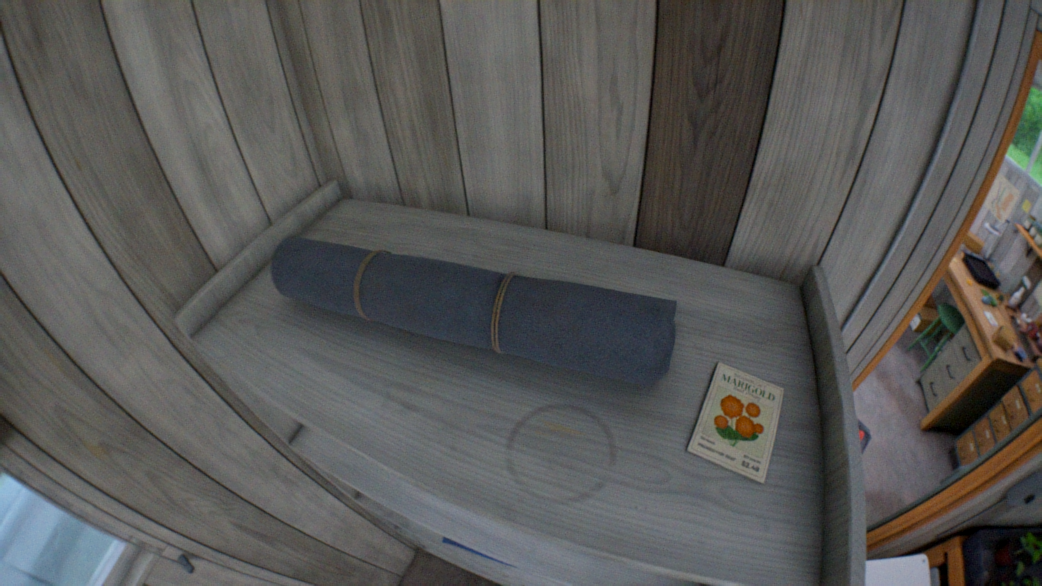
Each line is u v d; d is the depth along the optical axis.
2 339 0.199
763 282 0.470
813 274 0.421
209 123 0.457
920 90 0.248
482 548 0.545
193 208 0.471
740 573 0.229
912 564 0.552
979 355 1.213
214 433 0.562
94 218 0.318
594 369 0.352
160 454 0.449
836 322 0.357
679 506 0.281
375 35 0.481
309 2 0.469
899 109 0.276
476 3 0.408
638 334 0.327
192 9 0.354
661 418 0.346
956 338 1.452
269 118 0.562
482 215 0.642
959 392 1.277
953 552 0.619
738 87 0.361
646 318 0.331
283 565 0.744
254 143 0.549
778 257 0.472
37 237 0.240
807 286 0.435
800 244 0.444
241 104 0.500
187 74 0.392
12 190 0.194
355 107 0.585
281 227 0.594
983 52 0.173
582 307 0.346
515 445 0.339
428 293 0.383
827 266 0.442
